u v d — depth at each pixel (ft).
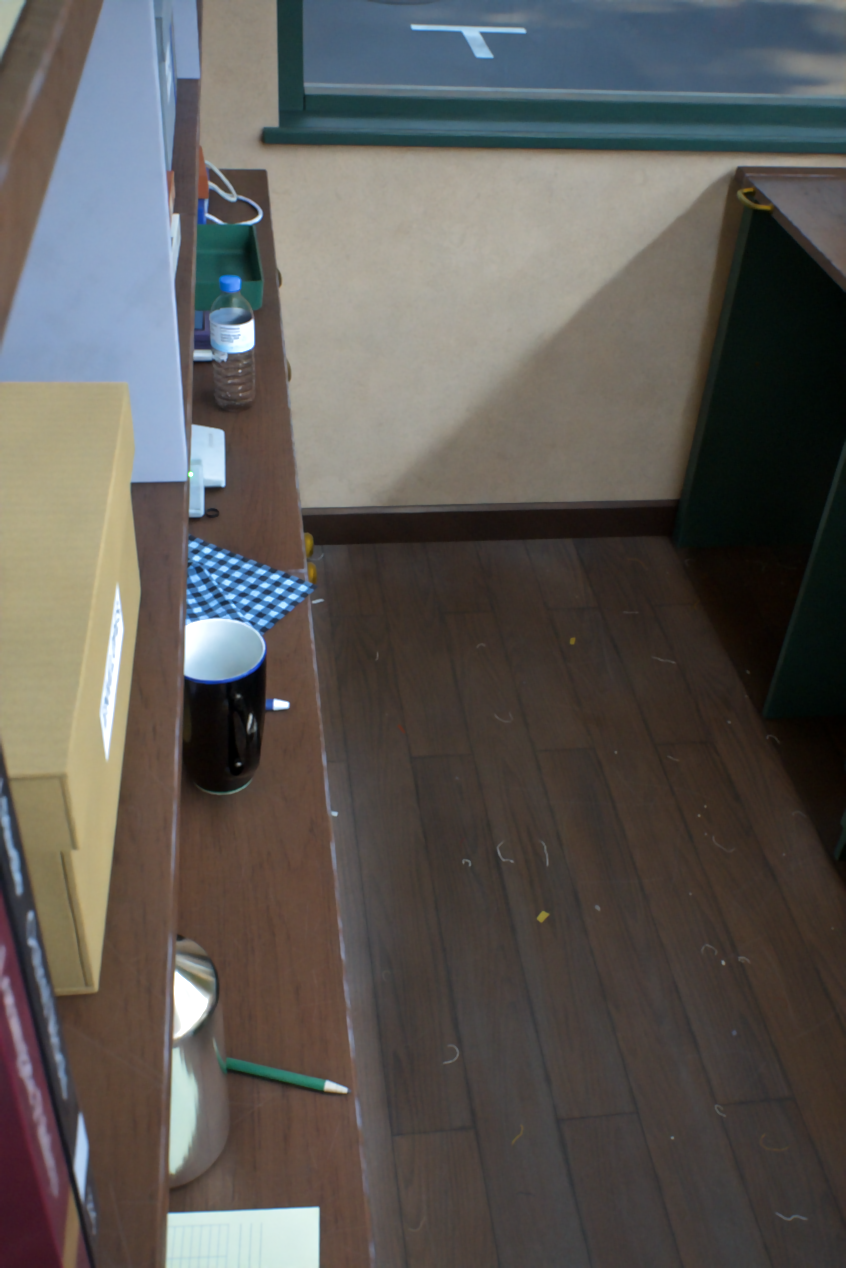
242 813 3.576
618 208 8.499
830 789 8.018
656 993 6.704
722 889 7.305
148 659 2.066
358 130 7.901
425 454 9.516
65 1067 1.142
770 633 9.290
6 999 0.894
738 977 6.818
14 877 0.939
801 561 10.074
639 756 8.156
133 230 2.177
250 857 3.448
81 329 2.277
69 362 2.314
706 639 9.187
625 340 9.135
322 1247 2.622
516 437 9.529
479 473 9.688
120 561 1.916
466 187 8.269
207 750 3.467
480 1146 5.958
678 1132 6.075
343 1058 2.974
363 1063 6.270
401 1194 5.751
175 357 2.335
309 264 8.456
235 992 3.102
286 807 3.604
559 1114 6.113
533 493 9.873
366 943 6.851
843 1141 6.090
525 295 8.807
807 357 9.166
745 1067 6.380
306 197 8.170
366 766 7.936
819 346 9.122
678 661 8.963
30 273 2.200
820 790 8.005
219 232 6.733
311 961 3.188
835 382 9.333
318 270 8.491
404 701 8.449
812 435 9.606
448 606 9.322
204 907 3.304
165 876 1.707
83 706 1.409
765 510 10.000
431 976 6.705
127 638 1.982
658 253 8.743
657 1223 5.714
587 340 9.093
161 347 2.319
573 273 8.752
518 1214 5.709
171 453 2.461
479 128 8.084
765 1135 6.090
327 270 8.499
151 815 1.793
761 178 8.171
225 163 7.966
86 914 1.480
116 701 1.820
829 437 9.638
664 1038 6.487
